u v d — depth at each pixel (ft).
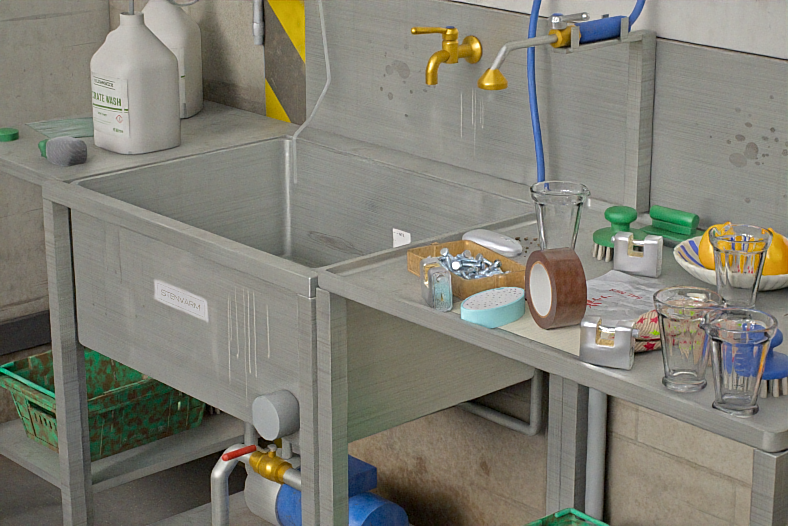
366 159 11.728
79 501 11.830
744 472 10.272
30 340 14.311
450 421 12.117
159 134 11.918
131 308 10.912
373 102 11.968
